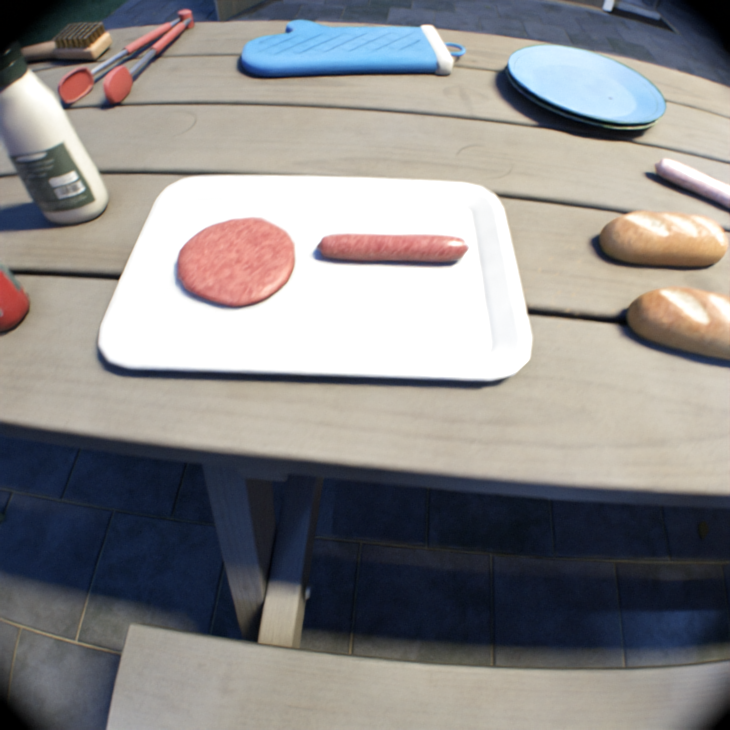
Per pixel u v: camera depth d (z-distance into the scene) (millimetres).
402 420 295
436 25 2458
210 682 451
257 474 385
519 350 310
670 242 354
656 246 357
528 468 280
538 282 363
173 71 554
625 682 456
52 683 774
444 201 400
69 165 339
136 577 900
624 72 550
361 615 881
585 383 314
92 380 304
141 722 424
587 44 2453
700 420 301
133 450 302
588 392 310
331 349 312
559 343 332
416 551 950
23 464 1015
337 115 490
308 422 293
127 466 1026
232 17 2490
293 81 534
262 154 447
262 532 506
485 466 280
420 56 536
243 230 363
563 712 442
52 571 893
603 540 967
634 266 378
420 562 938
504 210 410
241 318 330
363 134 470
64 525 947
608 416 301
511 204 415
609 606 892
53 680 777
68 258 366
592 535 973
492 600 906
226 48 592
